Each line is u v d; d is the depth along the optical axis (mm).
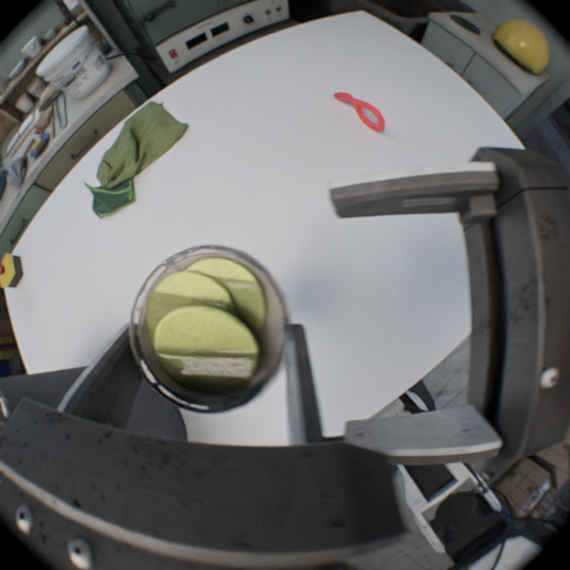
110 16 472
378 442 73
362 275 363
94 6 370
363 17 419
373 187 74
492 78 393
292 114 395
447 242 357
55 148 488
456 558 184
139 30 466
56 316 400
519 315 54
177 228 391
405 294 356
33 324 406
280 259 374
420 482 398
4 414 95
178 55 584
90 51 349
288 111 397
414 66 392
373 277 362
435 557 911
